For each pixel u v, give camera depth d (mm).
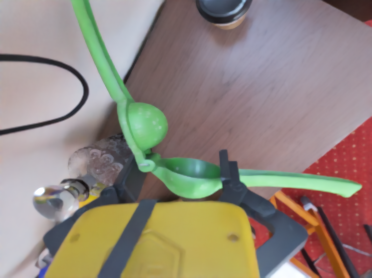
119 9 272
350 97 330
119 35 309
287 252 106
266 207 127
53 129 324
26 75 220
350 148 882
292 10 303
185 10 334
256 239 1184
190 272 86
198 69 364
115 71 188
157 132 174
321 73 326
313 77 331
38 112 272
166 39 357
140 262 93
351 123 344
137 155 177
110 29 283
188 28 343
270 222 121
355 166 906
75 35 240
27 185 369
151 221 110
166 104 403
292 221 120
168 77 382
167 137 430
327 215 1027
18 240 503
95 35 171
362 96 326
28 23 186
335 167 927
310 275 500
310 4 296
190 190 169
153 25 372
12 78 209
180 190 172
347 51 308
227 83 363
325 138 362
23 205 406
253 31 324
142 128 165
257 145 394
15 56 148
